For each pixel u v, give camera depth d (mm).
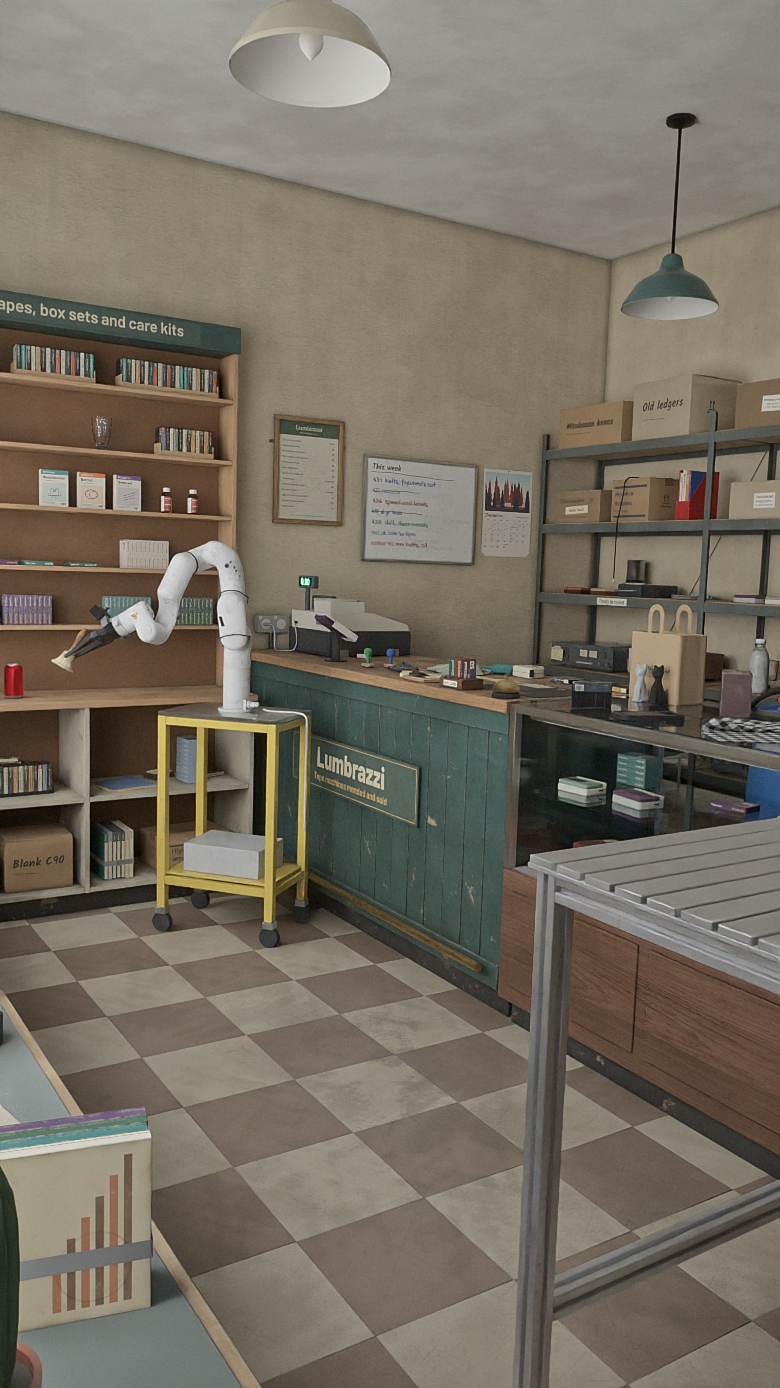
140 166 4153
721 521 4421
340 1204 2230
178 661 4455
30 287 3990
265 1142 2460
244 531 4556
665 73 3416
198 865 3821
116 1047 2916
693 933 1322
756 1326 1906
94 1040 2954
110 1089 2683
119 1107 2596
